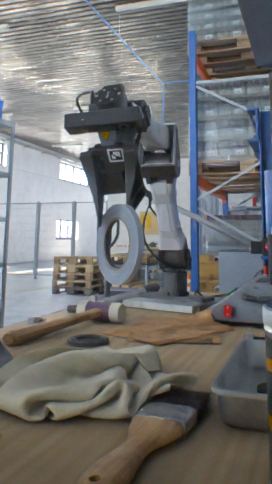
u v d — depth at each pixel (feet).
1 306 10.818
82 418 1.513
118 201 39.106
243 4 3.909
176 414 1.406
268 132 6.024
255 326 3.160
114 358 1.834
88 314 3.135
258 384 1.872
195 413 1.453
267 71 18.217
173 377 1.645
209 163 15.910
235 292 3.185
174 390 1.656
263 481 1.128
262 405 1.410
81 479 1.045
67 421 1.487
